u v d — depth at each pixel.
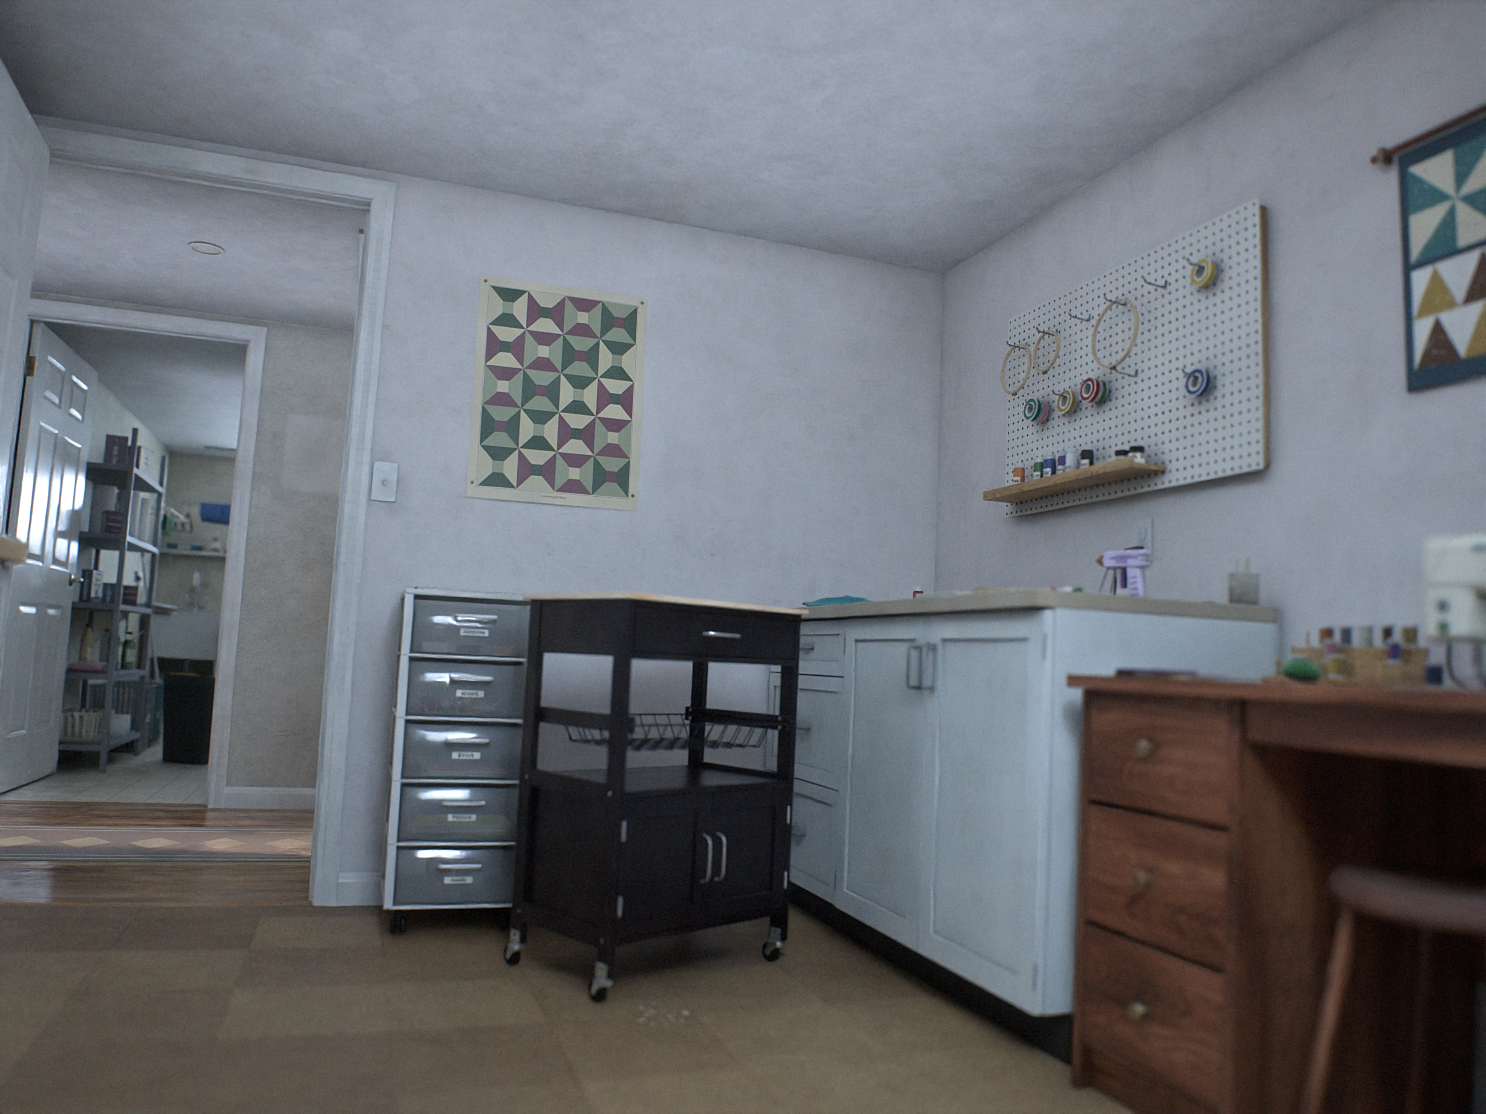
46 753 4.916
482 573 3.137
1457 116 1.894
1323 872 1.624
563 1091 1.757
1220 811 1.607
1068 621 2.041
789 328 3.539
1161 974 1.693
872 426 3.617
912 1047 2.045
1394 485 2.004
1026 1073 1.927
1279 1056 1.569
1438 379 1.914
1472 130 1.873
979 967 2.135
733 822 2.483
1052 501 2.989
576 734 3.196
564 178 3.131
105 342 5.098
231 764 4.471
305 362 4.697
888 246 3.535
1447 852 1.723
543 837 2.434
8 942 2.350
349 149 2.987
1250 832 1.578
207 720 5.863
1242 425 2.339
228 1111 1.590
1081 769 1.928
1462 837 1.738
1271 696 1.495
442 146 2.953
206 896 2.919
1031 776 2.026
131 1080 1.672
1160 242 2.690
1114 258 2.862
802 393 3.537
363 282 3.082
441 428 3.128
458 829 2.780
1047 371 2.997
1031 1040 2.082
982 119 2.673
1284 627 2.231
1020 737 2.082
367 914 2.844
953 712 2.325
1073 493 2.901
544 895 2.410
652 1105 1.720
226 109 2.769
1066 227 3.080
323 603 4.649
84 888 2.903
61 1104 1.560
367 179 3.091
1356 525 2.080
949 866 2.288
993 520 3.335
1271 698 1.495
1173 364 2.563
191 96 2.703
